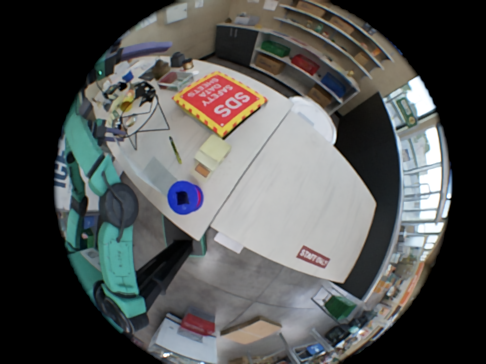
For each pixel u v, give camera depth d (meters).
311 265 0.427
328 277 0.439
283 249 0.412
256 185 0.420
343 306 0.759
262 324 1.033
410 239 1.700
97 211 0.651
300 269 0.416
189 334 0.603
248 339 0.917
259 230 0.404
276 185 0.434
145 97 0.357
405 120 0.606
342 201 0.494
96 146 0.084
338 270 0.456
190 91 0.356
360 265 0.441
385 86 0.579
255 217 0.407
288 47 1.079
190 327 0.693
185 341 0.419
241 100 0.391
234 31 0.809
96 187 0.085
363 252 0.482
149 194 0.341
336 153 0.519
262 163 0.433
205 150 0.354
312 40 0.745
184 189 0.298
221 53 1.348
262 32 0.798
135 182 0.330
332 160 0.506
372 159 0.772
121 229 0.122
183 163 0.380
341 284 0.463
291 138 0.471
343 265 0.465
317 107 0.786
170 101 0.389
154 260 0.480
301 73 1.487
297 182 0.452
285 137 0.466
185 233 0.942
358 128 1.151
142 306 0.080
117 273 0.076
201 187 0.384
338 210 0.483
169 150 0.373
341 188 0.500
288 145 0.464
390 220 0.400
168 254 0.614
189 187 0.301
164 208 0.349
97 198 0.574
